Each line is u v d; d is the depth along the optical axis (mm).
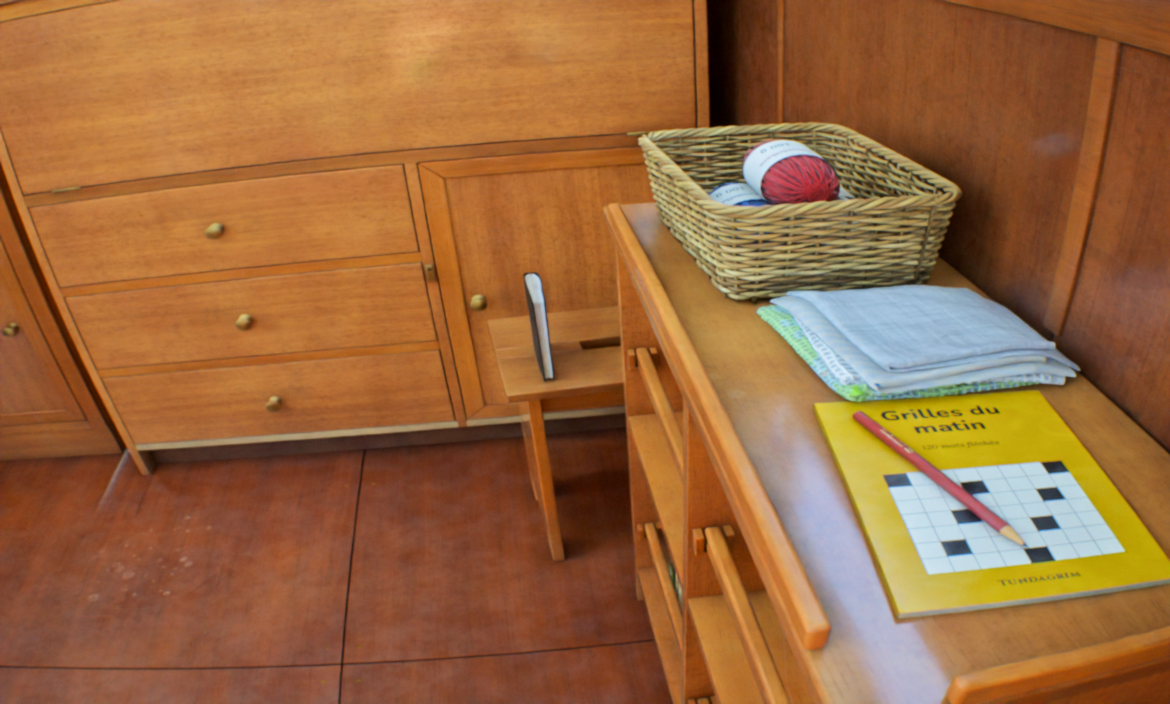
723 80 1485
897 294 680
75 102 1248
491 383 1687
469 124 1372
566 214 1494
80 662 1229
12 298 1533
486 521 1578
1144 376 538
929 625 399
